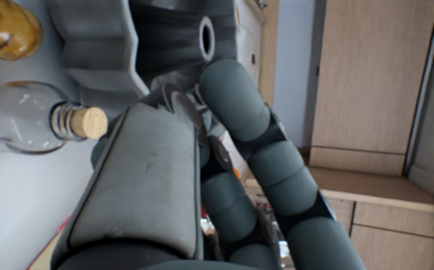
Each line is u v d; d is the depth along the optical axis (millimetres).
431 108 877
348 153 1011
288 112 1219
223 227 74
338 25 920
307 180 69
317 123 1022
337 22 918
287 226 70
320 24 1090
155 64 257
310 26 1104
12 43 148
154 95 56
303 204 68
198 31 237
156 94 56
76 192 238
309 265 60
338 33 925
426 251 800
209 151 72
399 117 927
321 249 60
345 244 61
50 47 201
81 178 242
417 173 906
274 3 1035
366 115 959
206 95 60
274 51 1079
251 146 69
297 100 1193
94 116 121
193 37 238
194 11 353
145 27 241
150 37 241
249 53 896
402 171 1013
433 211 760
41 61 195
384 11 868
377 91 930
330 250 59
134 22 242
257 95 63
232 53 374
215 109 62
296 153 70
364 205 826
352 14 898
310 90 1165
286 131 1243
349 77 948
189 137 52
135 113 52
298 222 69
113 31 154
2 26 140
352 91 955
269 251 70
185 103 60
